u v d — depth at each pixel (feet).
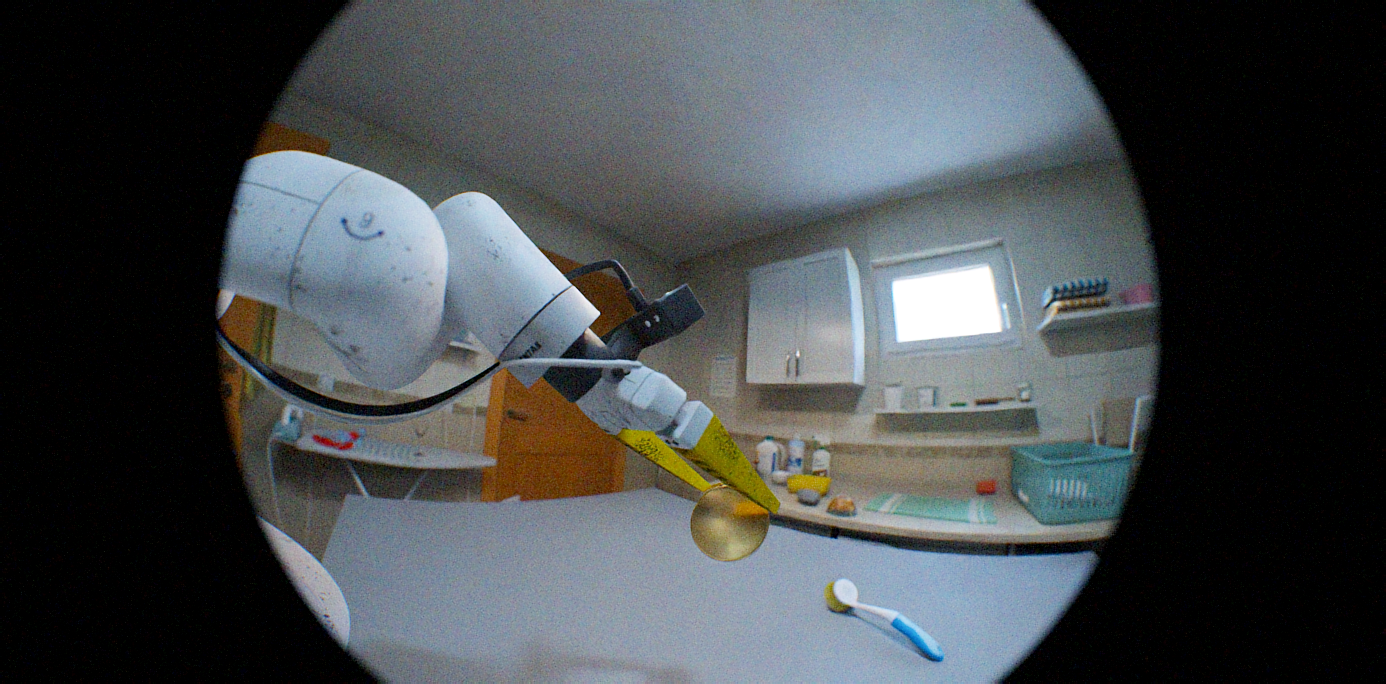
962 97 2.592
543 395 5.887
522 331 0.546
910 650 0.866
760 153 4.664
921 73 2.530
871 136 3.818
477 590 1.239
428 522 1.797
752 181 5.397
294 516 1.887
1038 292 3.027
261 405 1.865
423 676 0.487
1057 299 2.505
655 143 4.658
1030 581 0.970
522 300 0.547
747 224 6.859
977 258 4.009
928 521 2.406
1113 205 1.939
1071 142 2.170
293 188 0.169
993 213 3.689
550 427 5.897
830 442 5.045
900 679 0.688
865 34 2.304
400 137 3.765
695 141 4.559
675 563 2.135
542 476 5.575
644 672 0.919
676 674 0.924
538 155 4.904
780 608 1.504
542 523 2.494
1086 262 2.401
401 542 1.364
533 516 2.603
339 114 2.713
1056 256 2.818
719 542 0.715
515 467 5.170
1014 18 1.228
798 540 2.630
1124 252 1.835
